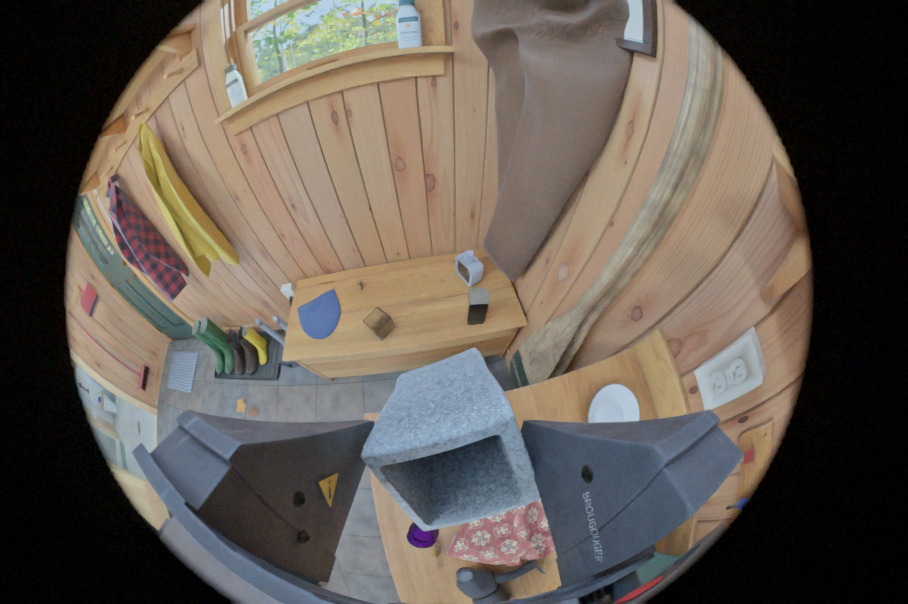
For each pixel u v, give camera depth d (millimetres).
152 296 787
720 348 138
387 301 940
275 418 1025
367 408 1096
